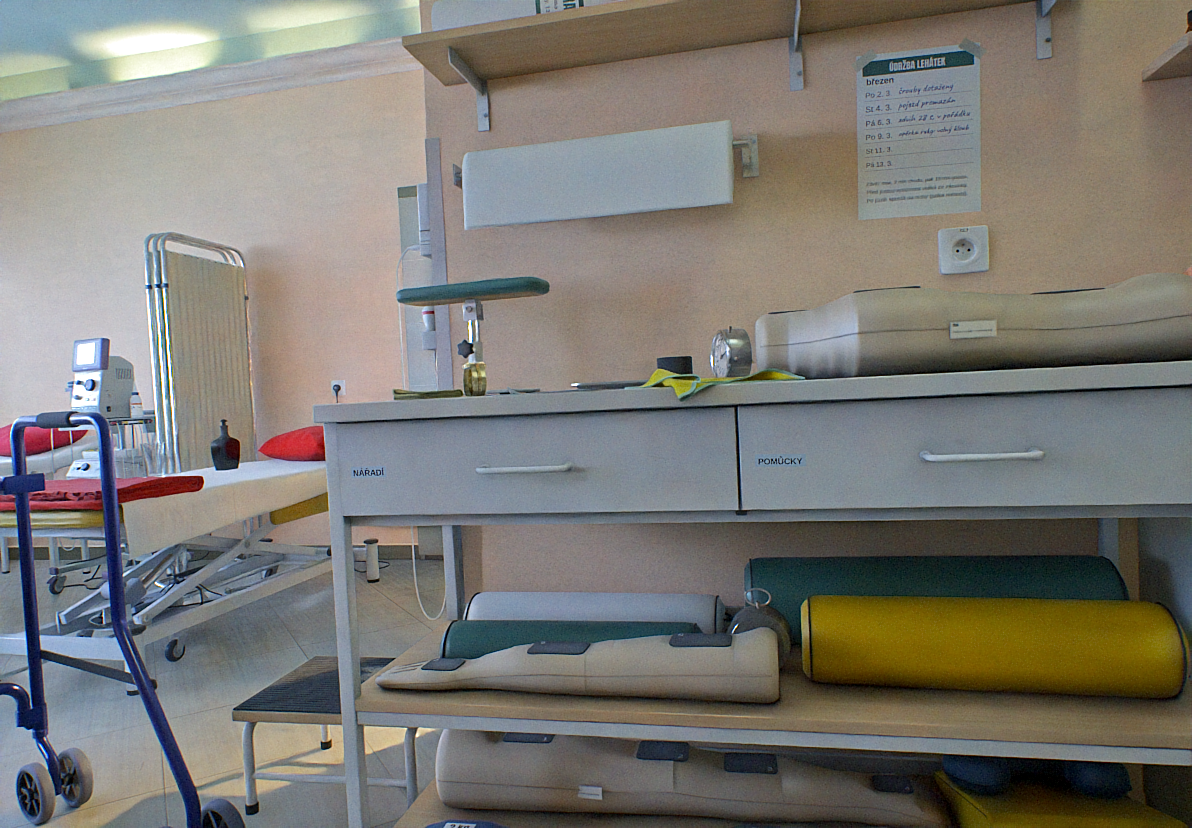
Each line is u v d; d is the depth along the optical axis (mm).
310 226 4271
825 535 1482
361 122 4175
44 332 4690
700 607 1405
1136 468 955
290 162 4278
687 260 1513
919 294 1052
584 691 1156
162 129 4444
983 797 1209
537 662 1170
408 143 4123
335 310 4263
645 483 1089
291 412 4353
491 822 1276
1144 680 1037
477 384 1142
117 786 1806
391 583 3697
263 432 4398
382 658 1916
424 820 1375
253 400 4310
